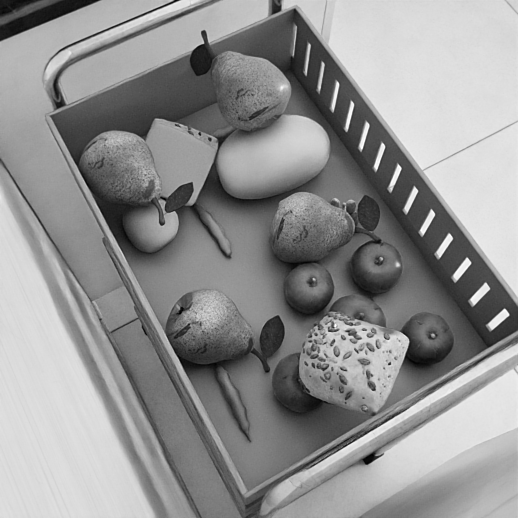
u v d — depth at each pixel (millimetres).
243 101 663
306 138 710
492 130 1641
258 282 727
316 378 594
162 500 692
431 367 693
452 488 716
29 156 874
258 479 648
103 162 661
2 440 218
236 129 792
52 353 436
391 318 713
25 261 553
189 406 868
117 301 1459
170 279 727
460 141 1628
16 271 465
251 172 708
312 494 1310
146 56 829
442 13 1782
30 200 956
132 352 1416
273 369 690
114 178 663
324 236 683
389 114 1656
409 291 725
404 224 747
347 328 599
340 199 768
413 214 716
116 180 664
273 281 728
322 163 729
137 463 627
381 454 1302
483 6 1793
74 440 352
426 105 1668
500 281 619
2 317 327
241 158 708
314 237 679
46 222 1025
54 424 320
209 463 1330
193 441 1346
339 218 692
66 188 977
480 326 696
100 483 365
